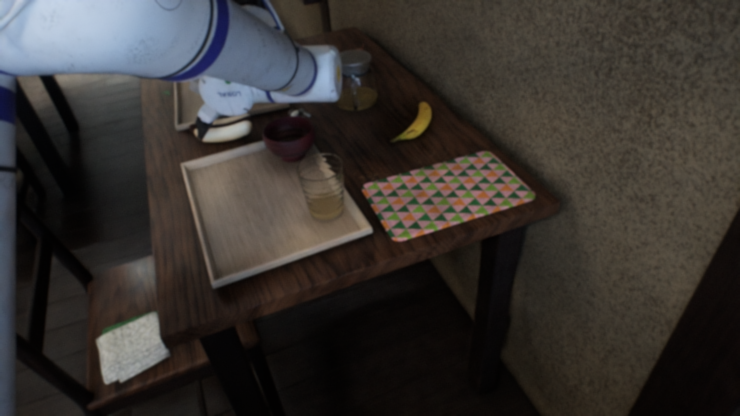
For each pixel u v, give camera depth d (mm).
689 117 660
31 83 3328
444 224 894
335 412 1372
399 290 1696
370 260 843
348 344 1542
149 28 334
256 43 544
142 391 1033
